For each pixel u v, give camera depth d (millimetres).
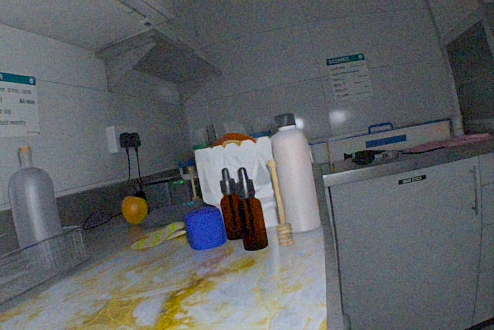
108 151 1012
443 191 966
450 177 956
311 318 212
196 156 564
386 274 1035
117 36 922
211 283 321
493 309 908
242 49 1654
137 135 1113
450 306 968
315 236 413
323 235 413
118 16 787
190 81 1661
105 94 1037
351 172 1009
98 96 996
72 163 829
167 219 726
